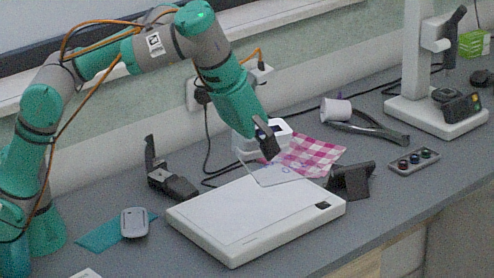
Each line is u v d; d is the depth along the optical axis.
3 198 1.496
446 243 2.848
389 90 2.328
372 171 1.864
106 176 1.967
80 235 1.742
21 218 1.506
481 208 2.672
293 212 1.735
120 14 2.001
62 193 1.902
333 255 1.661
